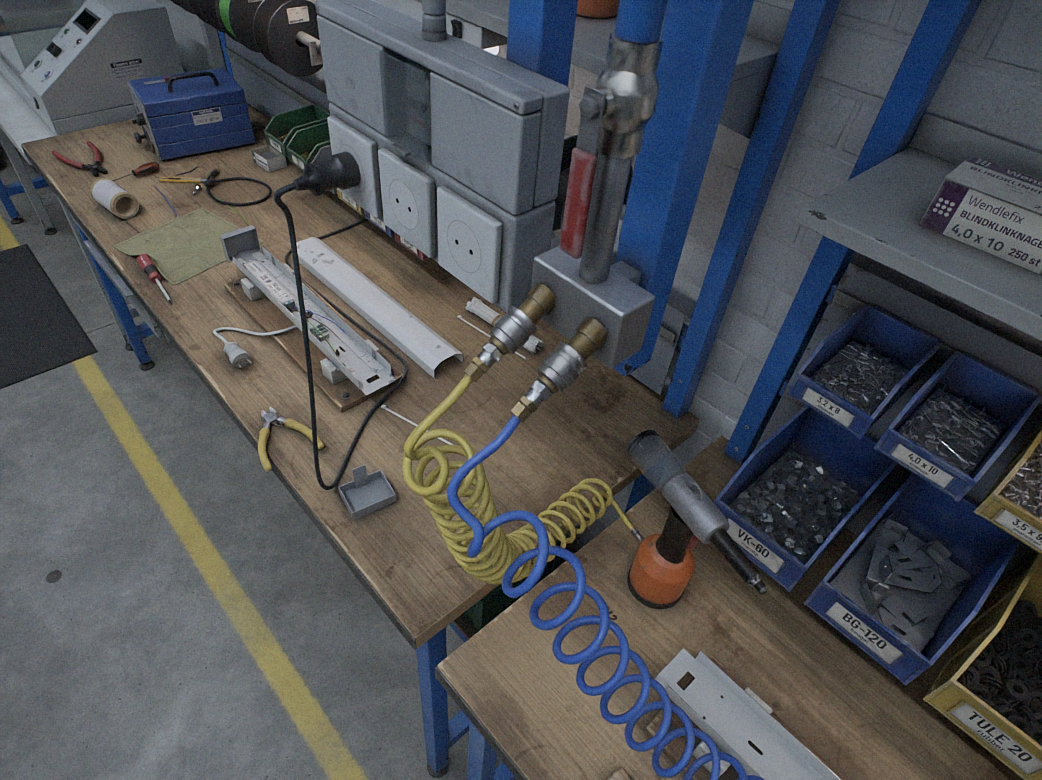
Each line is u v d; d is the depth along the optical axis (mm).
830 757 849
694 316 1124
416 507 1087
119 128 2023
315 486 1104
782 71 832
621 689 895
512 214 539
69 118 2029
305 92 1814
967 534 909
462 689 881
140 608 1855
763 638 962
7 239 3107
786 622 982
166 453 2256
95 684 1700
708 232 1115
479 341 1403
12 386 2432
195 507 2108
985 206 601
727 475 1181
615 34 379
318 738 1645
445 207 591
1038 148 731
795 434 1058
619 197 445
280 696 1711
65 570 1922
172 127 1835
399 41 550
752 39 862
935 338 827
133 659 1753
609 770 822
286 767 1594
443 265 639
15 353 2552
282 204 678
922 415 806
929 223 641
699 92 424
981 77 742
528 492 1125
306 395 1255
